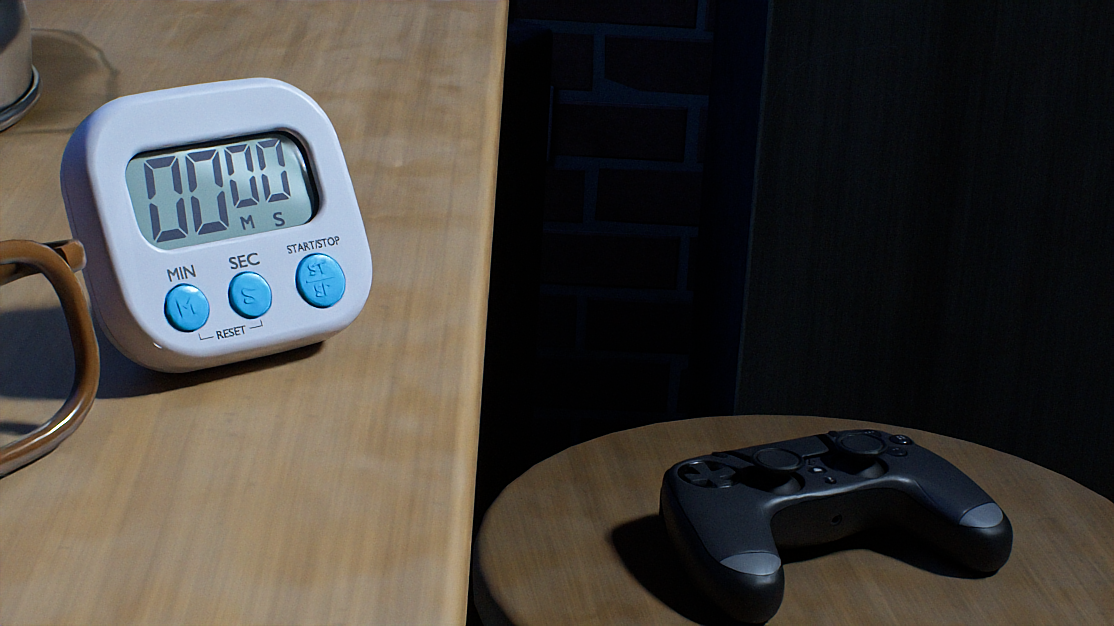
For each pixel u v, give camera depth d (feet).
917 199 6.652
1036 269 6.730
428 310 1.727
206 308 1.561
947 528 3.486
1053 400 6.879
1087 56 6.502
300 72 2.318
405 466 1.471
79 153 1.544
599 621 3.292
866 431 3.649
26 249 1.446
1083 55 6.501
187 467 1.452
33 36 2.395
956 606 3.404
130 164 1.566
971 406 6.884
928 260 6.718
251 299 1.582
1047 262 6.723
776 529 3.428
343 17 2.534
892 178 6.629
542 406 8.795
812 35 6.477
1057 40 6.485
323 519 1.395
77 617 1.267
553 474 3.736
